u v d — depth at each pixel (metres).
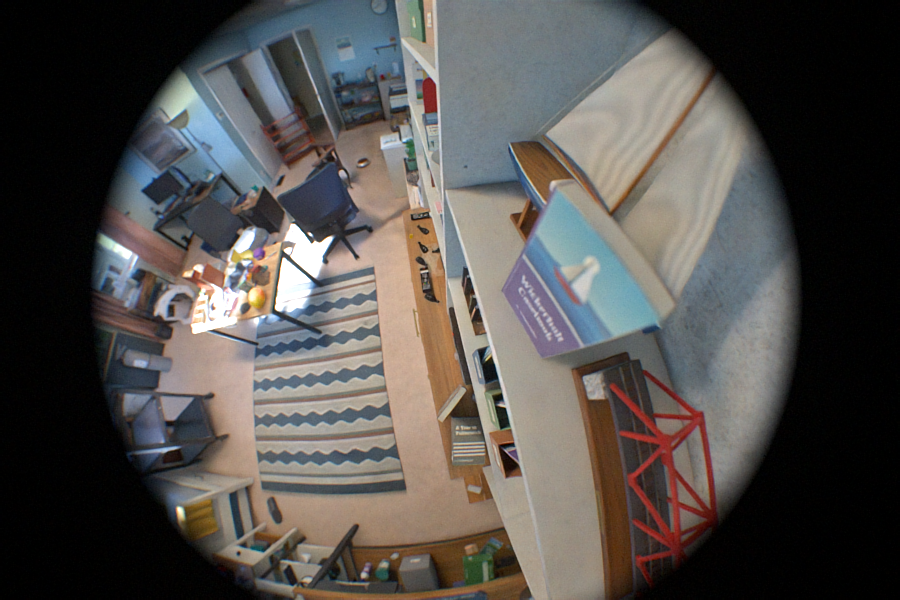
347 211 1.857
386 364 1.770
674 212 0.120
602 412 0.207
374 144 3.201
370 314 1.949
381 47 2.438
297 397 1.633
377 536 1.172
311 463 1.403
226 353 1.781
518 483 0.465
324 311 1.968
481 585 0.552
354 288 2.061
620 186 0.158
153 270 1.847
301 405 1.606
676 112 0.081
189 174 1.887
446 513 1.270
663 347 0.240
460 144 0.293
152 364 1.406
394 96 2.210
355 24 2.024
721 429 0.139
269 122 3.060
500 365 0.249
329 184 1.432
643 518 0.125
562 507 0.175
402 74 3.072
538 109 0.248
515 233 0.328
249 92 2.360
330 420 1.565
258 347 1.814
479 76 0.199
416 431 1.549
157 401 0.939
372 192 2.641
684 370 0.203
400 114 2.249
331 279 2.111
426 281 1.164
